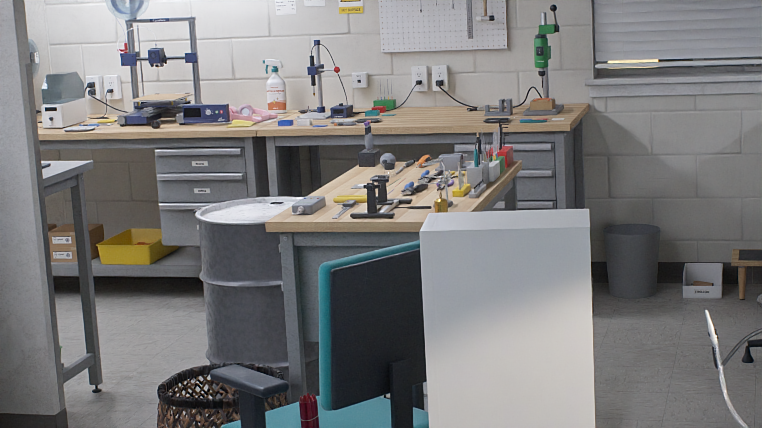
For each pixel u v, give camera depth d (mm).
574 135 6697
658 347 5762
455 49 6791
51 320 4985
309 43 6994
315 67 6658
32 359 4986
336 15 6930
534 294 3057
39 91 7410
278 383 3501
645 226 6667
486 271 3061
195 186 6566
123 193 7404
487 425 3128
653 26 6595
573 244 3025
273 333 5037
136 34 7212
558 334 3068
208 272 5098
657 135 6655
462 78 6834
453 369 3113
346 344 3428
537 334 3074
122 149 7357
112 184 7410
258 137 6550
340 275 3372
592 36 6651
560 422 3105
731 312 6213
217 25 7094
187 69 7180
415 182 4702
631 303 6449
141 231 7331
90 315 5507
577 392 3087
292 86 7058
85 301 5500
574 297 3047
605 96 6666
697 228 6693
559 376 3085
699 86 6549
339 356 3421
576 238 3022
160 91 7240
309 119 6477
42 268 4926
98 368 5558
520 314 3070
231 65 7116
